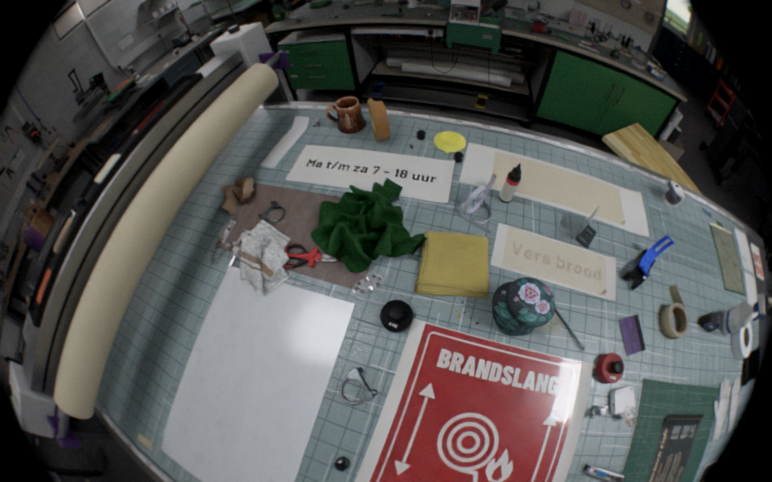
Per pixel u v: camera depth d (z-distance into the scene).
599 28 1.498
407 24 1.623
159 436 0.521
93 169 2.165
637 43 1.384
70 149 1.640
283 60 0.865
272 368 0.598
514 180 0.651
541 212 0.714
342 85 2.312
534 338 0.566
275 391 0.572
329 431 0.524
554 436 0.455
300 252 0.736
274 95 1.112
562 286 0.611
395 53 2.428
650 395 0.435
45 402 0.301
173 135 0.680
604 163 0.777
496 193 0.759
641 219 0.655
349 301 0.660
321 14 1.850
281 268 0.701
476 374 0.548
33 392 0.273
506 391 0.521
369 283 0.666
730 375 0.347
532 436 0.465
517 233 0.692
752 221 1.319
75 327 0.393
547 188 0.749
